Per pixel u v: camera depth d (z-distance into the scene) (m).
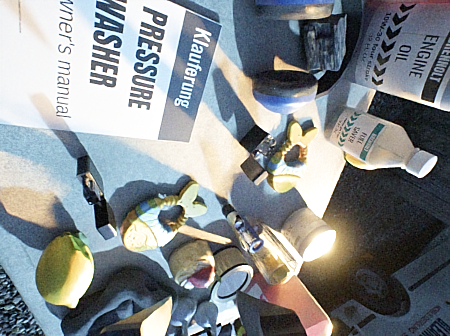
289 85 0.250
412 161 0.314
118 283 0.346
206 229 0.417
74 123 0.231
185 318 0.454
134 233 0.313
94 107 0.232
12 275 0.291
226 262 0.444
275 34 0.287
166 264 0.415
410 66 0.283
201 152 0.327
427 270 3.502
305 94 0.256
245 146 0.334
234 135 0.338
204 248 0.405
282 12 0.213
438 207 1.681
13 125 0.214
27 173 0.240
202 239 0.423
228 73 0.285
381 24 0.302
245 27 0.266
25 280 0.302
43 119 0.217
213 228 0.424
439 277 3.409
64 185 0.263
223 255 0.456
